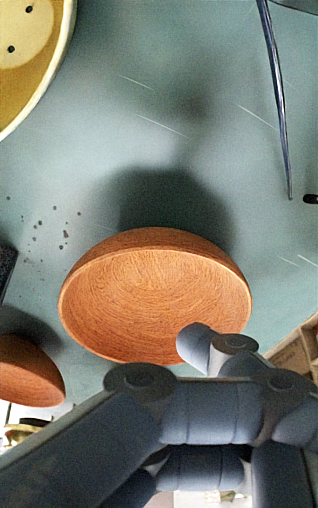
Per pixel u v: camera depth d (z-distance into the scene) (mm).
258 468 55
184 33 119
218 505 2254
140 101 145
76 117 149
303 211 195
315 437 50
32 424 379
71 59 126
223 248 216
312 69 128
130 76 135
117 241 152
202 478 64
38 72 108
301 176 176
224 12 110
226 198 188
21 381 317
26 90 105
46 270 227
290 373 69
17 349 248
